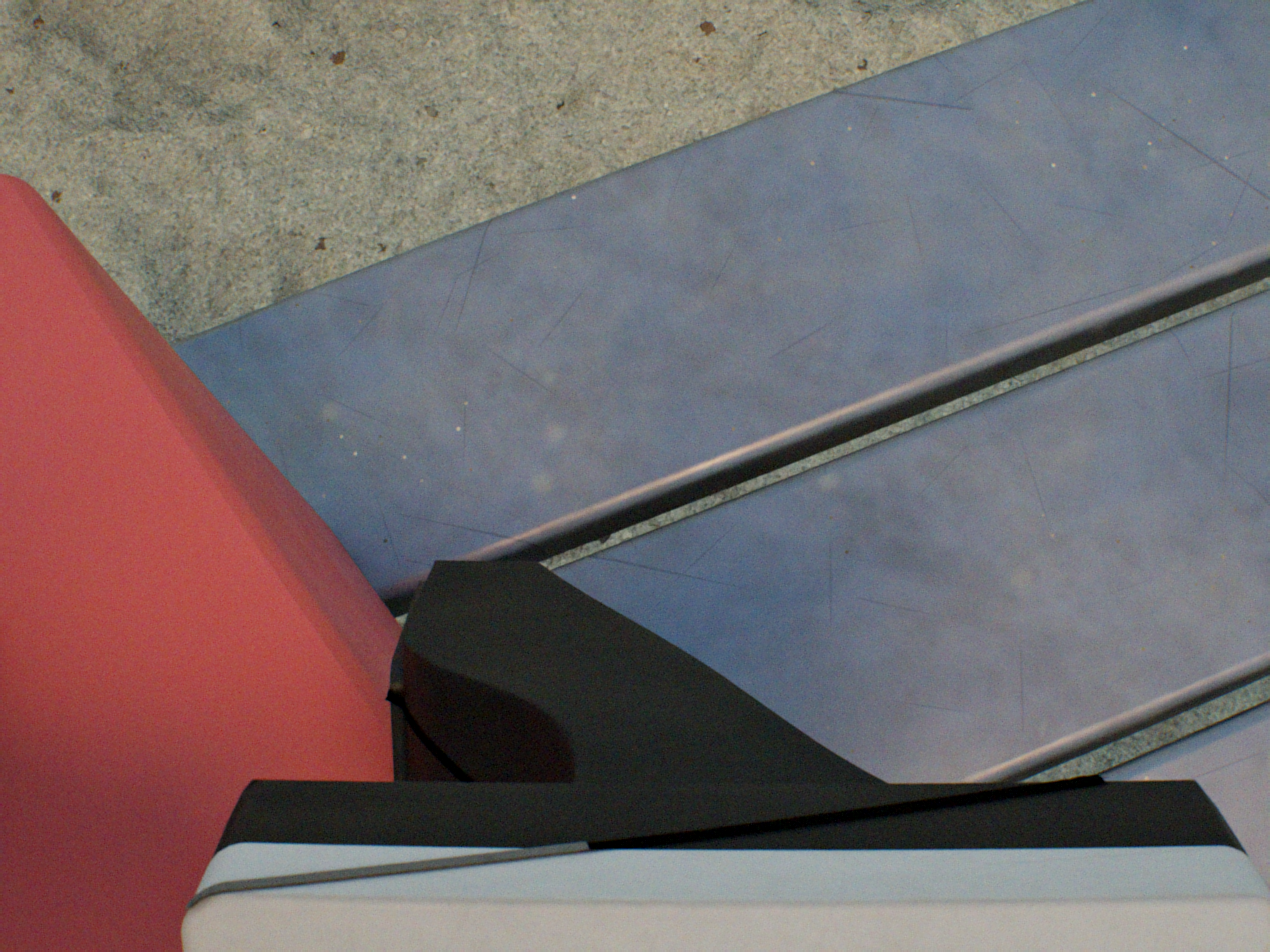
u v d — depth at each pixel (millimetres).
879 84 302
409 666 120
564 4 1189
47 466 152
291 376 294
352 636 162
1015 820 72
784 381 287
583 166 1151
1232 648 268
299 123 1178
